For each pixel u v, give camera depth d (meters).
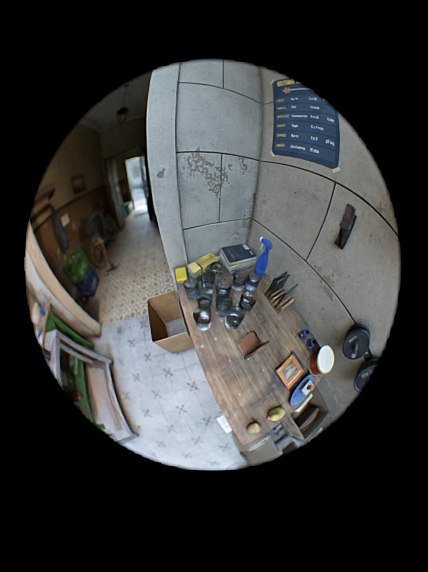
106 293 1.421
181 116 0.282
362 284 0.199
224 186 0.627
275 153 0.446
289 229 0.573
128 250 2.247
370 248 0.147
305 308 0.551
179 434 0.352
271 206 0.647
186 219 0.668
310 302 0.513
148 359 0.911
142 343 1.025
